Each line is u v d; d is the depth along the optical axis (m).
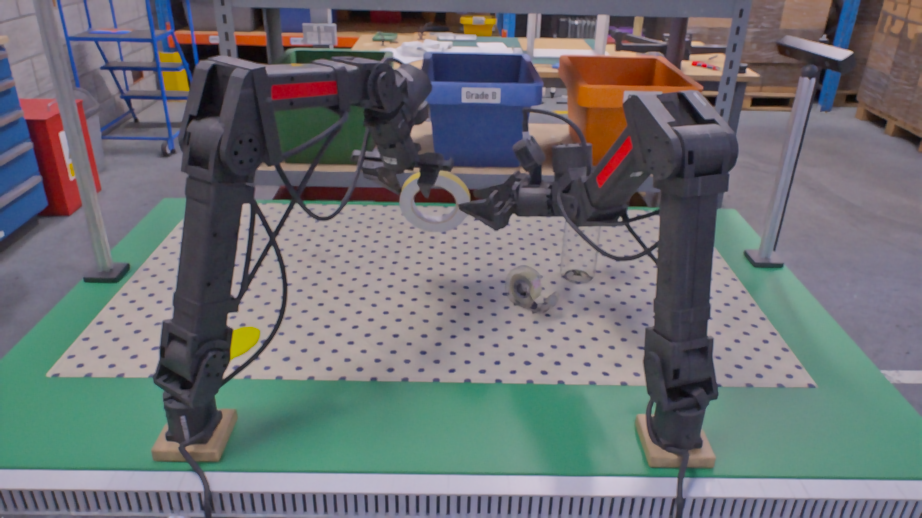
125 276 1.278
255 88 0.769
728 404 0.990
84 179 1.186
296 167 1.729
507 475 0.861
